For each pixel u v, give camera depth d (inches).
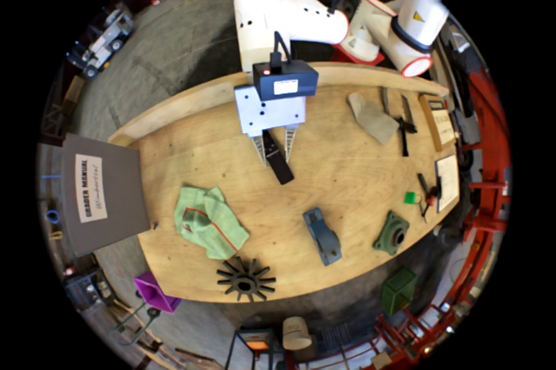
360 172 14.22
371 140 14.34
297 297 47.89
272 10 4.59
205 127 14.36
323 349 45.67
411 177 14.21
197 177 14.18
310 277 13.81
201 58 51.52
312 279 13.79
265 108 9.40
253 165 14.22
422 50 4.48
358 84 14.28
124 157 11.43
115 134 10.80
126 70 52.18
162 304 39.90
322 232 11.69
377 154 14.29
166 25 53.68
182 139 14.32
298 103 9.69
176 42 52.34
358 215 14.06
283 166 13.36
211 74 51.10
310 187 14.16
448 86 24.57
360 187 14.16
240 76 10.94
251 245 13.95
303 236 13.99
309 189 14.15
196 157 14.25
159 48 52.39
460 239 21.39
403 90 14.68
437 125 12.91
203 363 39.58
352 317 47.03
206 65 51.32
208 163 14.23
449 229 29.90
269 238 13.98
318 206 14.09
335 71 11.72
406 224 13.42
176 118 13.93
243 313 47.44
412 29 3.52
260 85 5.24
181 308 47.09
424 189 13.55
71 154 3.65
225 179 14.17
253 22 5.06
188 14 53.87
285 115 10.10
